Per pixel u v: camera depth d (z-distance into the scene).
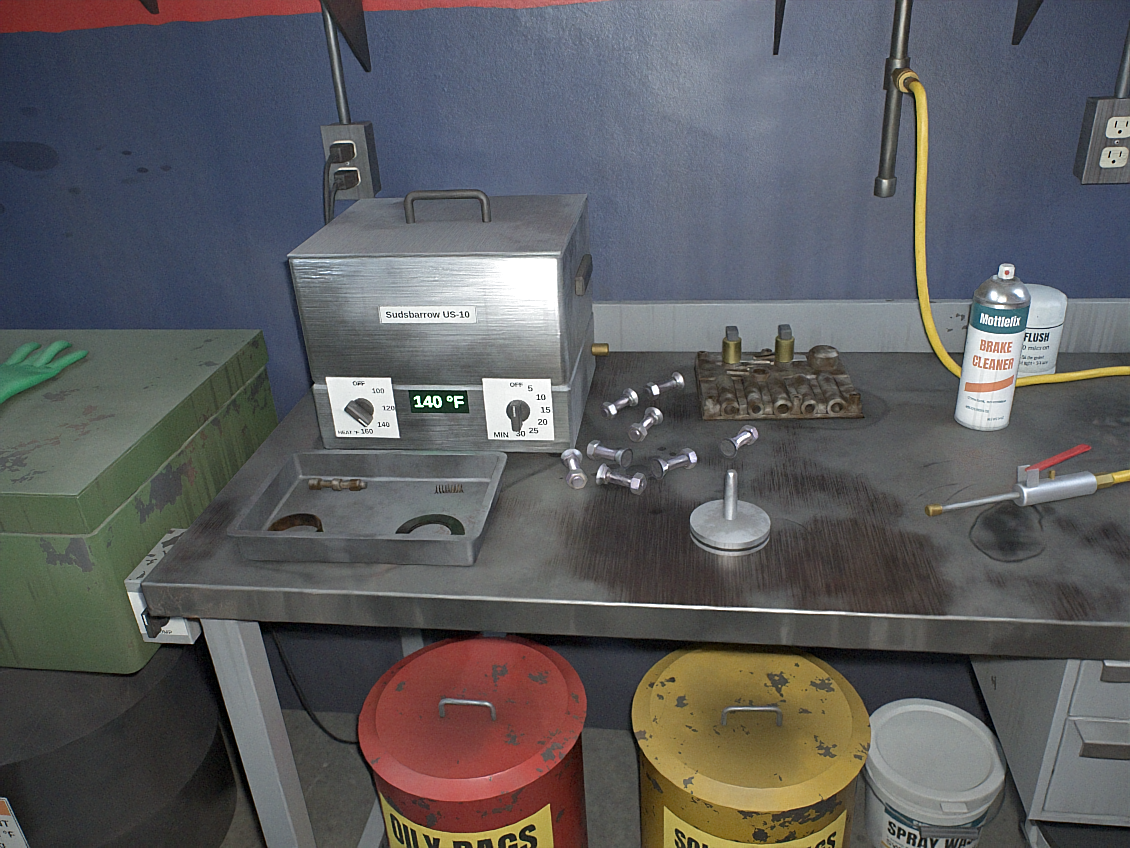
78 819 1.491
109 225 1.583
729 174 1.408
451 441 1.181
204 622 1.045
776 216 1.427
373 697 1.466
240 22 1.400
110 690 1.459
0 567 1.161
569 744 1.362
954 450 1.150
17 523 1.123
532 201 1.260
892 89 1.265
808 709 1.385
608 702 1.935
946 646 0.891
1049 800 1.003
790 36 1.309
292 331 1.631
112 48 1.444
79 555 1.134
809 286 1.471
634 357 1.459
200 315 1.640
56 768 1.438
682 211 1.443
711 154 1.397
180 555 1.036
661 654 1.857
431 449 1.191
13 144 1.539
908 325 1.399
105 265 1.620
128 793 1.533
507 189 1.463
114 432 1.230
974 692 1.797
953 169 1.362
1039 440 1.160
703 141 1.390
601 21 1.333
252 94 1.448
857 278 1.455
